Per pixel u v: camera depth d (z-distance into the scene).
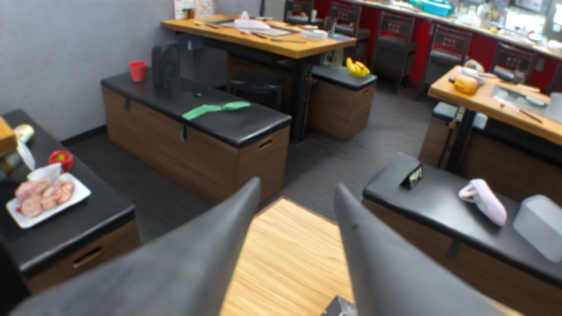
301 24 3.884
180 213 1.648
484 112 1.345
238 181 1.536
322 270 0.512
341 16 3.563
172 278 0.059
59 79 1.842
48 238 0.843
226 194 1.614
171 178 1.863
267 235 0.566
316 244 0.559
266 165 1.682
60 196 0.946
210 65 2.861
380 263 0.073
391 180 1.269
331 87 2.354
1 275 1.161
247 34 1.999
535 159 1.724
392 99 3.408
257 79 2.099
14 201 0.918
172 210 1.660
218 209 0.099
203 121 1.549
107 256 0.990
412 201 1.166
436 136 2.052
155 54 1.732
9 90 1.599
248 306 0.445
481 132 1.863
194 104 1.702
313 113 2.528
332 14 3.618
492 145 1.857
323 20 4.069
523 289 0.974
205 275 0.066
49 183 0.912
